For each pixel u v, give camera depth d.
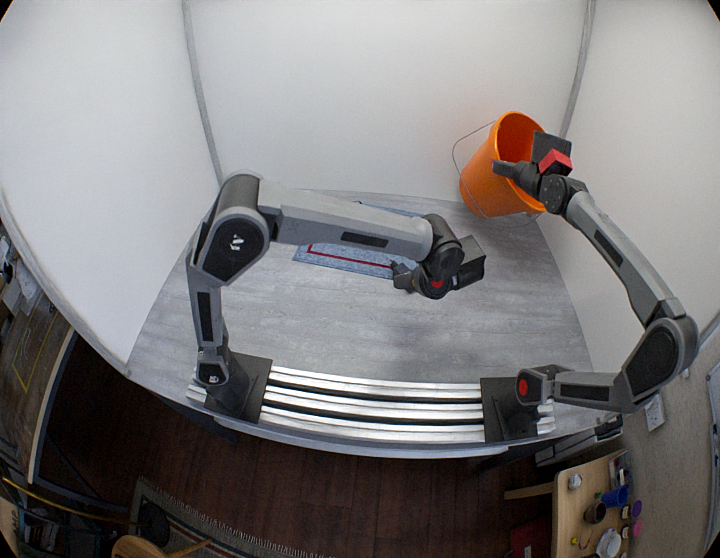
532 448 0.705
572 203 0.295
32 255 0.227
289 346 0.620
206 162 0.895
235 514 0.916
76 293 0.370
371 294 0.719
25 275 0.632
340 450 0.972
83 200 0.369
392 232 0.318
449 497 1.005
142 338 0.599
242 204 0.232
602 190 0.540
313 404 0.507
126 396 1.192
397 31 0.603
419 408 0.503
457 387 0.528
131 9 0.299
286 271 0.765
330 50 0.661
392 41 0.628
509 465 1.067
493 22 0.524
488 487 1.012
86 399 1.090
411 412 0.499
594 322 0.573
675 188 0.254
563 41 0.484
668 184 0.276
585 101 0.547
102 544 0.504
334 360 0.601
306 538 0.886
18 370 0.416
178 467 1.008
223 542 0.805
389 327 0.657
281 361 0.595
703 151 0.137
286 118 0.830
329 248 0.819
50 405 0.454
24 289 0.629
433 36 0.598
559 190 0.314
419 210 0.953
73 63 0.207
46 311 0.662
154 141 0.591
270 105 0.796
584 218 0.273
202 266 0.246
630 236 0.433
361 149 0.897
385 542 0.883
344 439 0.491
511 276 0.764
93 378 1.204
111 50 0.308
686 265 0.237
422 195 1.000
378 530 0.923
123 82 0.397
